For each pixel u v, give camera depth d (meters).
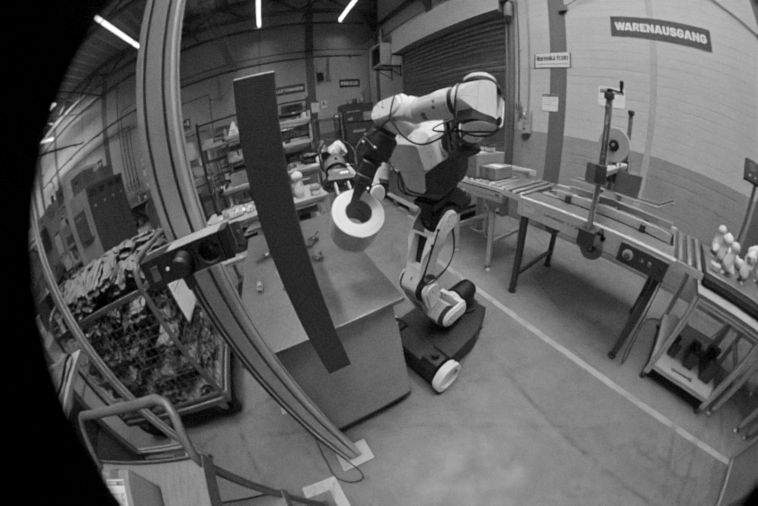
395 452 0.917
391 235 2.982
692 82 0.921
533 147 2.719
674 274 1.632
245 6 2.617
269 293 0.814
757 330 0.350
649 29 0.998
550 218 1.462
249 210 1.369
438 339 1.386
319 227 1.343
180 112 0.205
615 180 1.238
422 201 1.044
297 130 5.168
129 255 0.480
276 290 0.832
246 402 1.027
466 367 1.378
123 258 0.451
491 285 2.078
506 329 1.629
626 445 0.725
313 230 1.310
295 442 0.888
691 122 1.103
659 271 0.878
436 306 1.300
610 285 1.934
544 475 0.735
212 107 3.544
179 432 0.180
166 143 0.194
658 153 1.508
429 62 3.517
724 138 0.852
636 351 1.254
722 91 0.681
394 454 0.907
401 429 1.033
